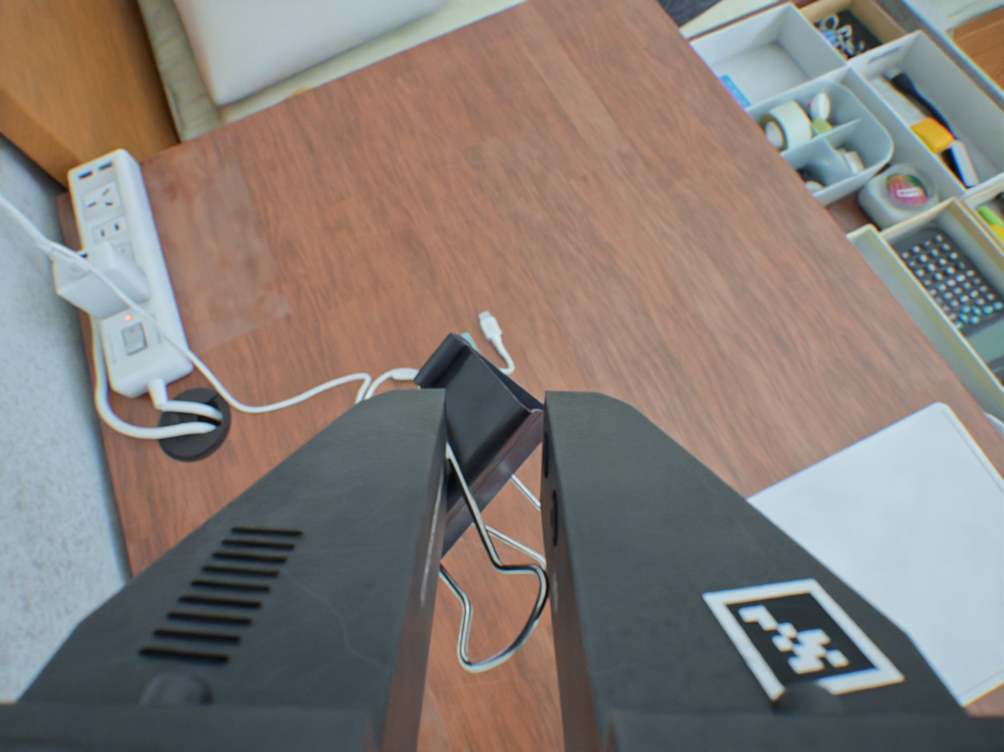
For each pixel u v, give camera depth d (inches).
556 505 3.53
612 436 3.93
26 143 20.76
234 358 19.55
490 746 15.11
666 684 2.24
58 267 17.57
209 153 22.66
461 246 20.25
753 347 18.14
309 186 21.69
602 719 2.11
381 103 22.75
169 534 17.72
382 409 4.25
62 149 21.54
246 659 2.33
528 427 5.13
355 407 4.27
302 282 20.32
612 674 2.28
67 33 26.33
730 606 2.59
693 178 20.39
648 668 2.31
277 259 20.73
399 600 2.61
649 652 2.37
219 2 31.20
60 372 19.32
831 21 27.80
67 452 17.95
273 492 3.34
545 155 21.25
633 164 20.79
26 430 16.66
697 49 26.30
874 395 17.32
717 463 17.06
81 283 17.38
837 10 27.89
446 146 21.77
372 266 20.29
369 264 20.33
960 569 15.49
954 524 15.88
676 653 2.37
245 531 3.02
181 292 20.61
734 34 26.40
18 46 21.14
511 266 19.82
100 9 32.62
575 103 21.94
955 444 16.59
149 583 2.70
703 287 18.97
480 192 20.94
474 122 22.04
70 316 21.28
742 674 2.29
